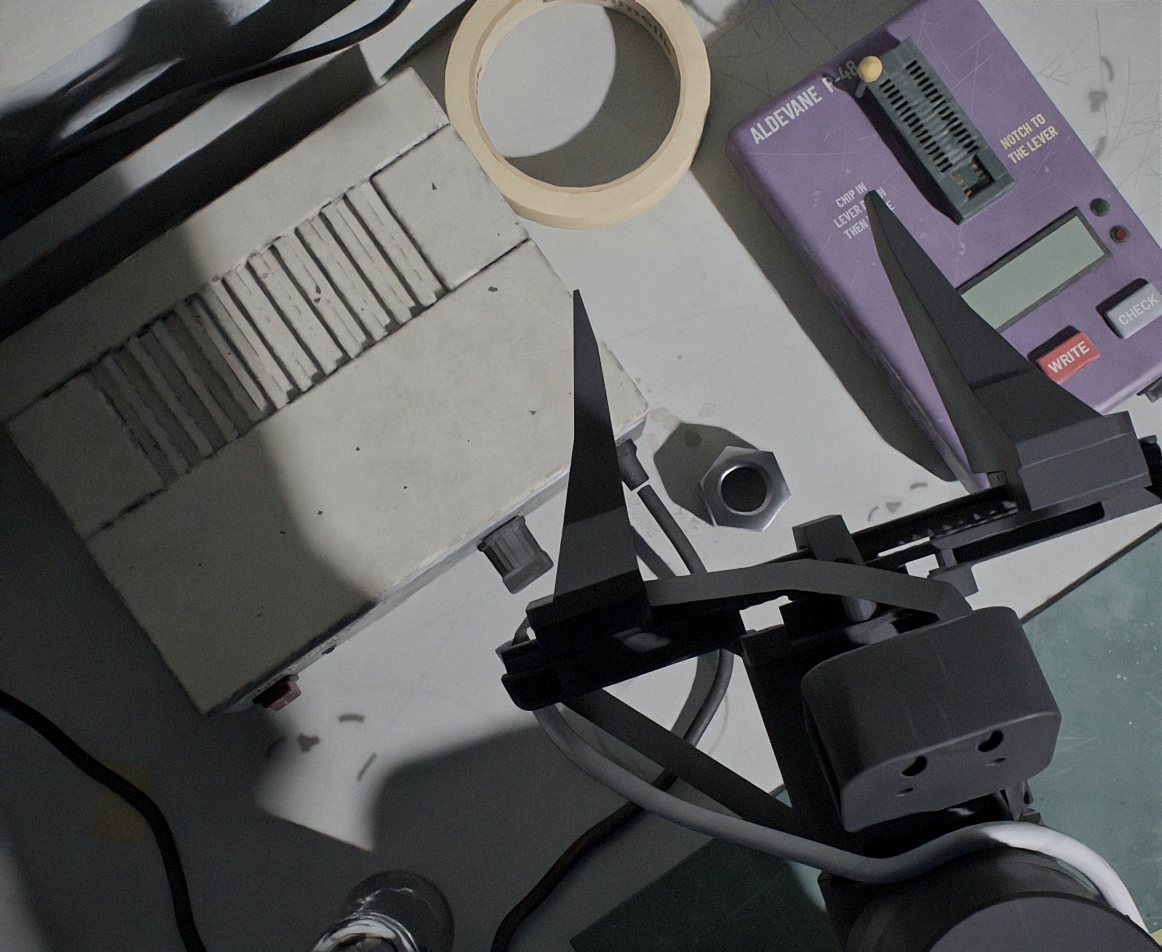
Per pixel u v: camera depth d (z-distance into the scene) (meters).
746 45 0.802
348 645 0.786
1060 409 0.492
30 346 0.729
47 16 0.594
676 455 0.789
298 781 0.782
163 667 0.787
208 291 0.730
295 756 0.783
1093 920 0.429
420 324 0.727
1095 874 0.475
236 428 0.726
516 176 0.776
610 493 0.503
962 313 0.507
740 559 0.785
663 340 0.793
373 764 0.782
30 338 0.730
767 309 0.793
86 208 0.752
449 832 0.779
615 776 0.516
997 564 0.783
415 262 0.733
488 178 0.732
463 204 0.730
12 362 0.729
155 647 0.720
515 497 0.721
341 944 0.664
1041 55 0.800
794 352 0.792
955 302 0.507
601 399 0.508
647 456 0.790
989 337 0.505
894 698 0.417
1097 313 0.754
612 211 0.774
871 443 0.788
